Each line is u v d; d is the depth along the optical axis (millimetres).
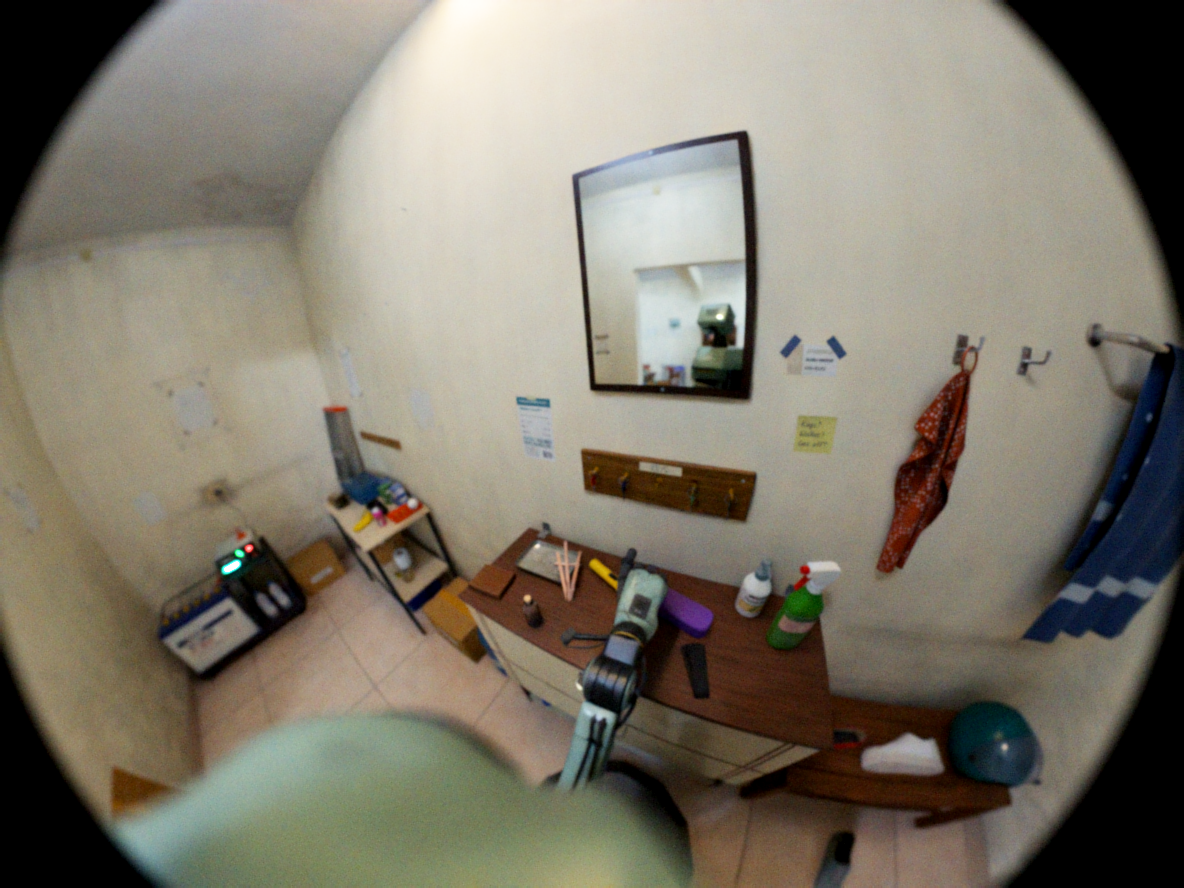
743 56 212
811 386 402
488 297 666
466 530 1261
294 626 1276
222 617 908
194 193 529
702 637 509
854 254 288
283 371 1480
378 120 574
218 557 978
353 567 1867
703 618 520
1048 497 179
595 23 259
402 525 1233
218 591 944
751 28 178
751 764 384
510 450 854
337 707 886
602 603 634
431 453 1138
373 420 1387
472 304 701
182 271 748
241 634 990
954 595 332
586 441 695
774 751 324
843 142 219
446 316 770
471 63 382
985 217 145
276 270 1270
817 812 431
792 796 514
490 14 295
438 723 76
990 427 239
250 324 1213
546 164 451
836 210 274
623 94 325
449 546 1484
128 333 558
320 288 1234
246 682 838
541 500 875
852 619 492
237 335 1153
